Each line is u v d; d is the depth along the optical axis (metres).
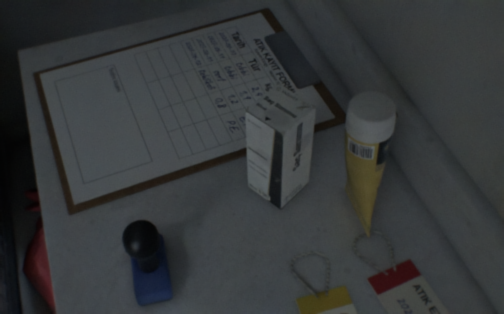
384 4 0.573
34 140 0.646
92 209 0.584
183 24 0.772
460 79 0.485
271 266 0.537
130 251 0.475
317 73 0.703
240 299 0.516
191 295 0.520
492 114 0.457
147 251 0.475
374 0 0.591
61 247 0.556
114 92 0.685
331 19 0.669
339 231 0.559
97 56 0.730
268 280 0.528
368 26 0.620
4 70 1.741
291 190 0.569
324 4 0.678
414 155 0.566
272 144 0.510
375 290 0.515
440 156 0.525
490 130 0.465
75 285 0.530
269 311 0.508
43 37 1.703
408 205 0.576
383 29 0.590
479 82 0.461
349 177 0.523
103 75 0.704
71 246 0.557
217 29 0.755
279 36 0.730
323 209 0.576
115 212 0.580
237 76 0.696
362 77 0.631
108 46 0.747
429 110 0.547
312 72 0.685
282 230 0.561
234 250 0.549
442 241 0.548
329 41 0.693
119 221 0.573
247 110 0.507
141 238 0.472
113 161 0.617
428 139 0.539
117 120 0.655
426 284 0.518
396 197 0.582
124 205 0.586
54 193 0.598
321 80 0.690
